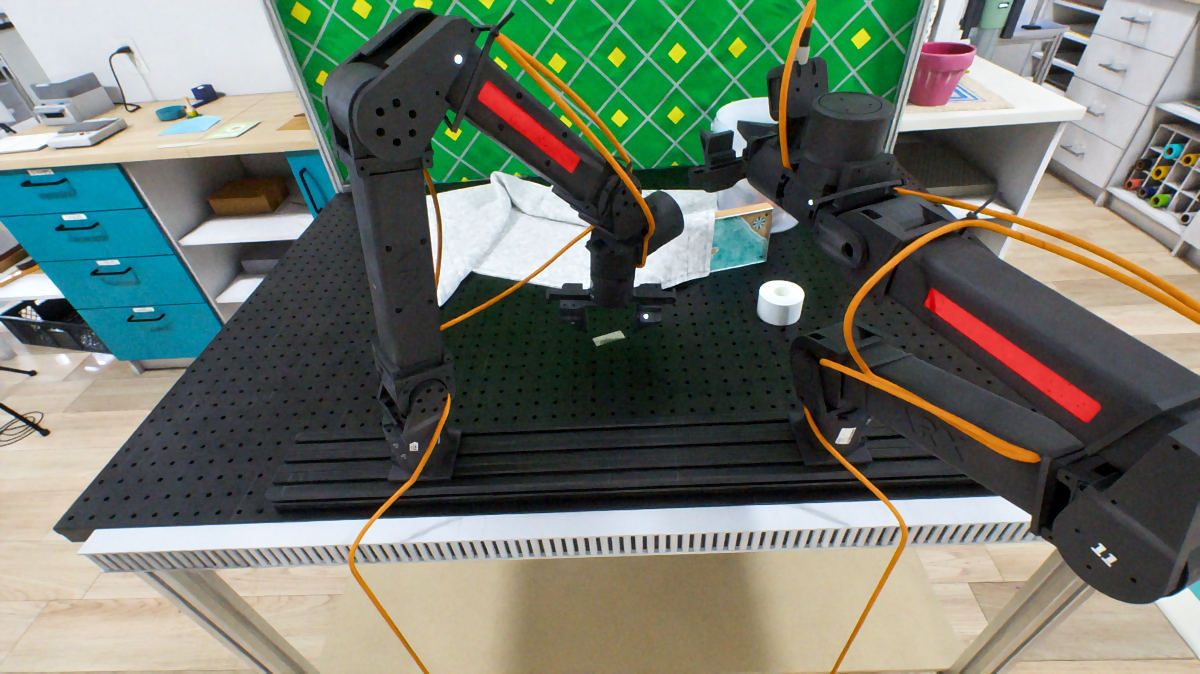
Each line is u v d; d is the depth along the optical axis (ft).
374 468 2.051
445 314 2.943
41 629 4.750
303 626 4.611
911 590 3.742
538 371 2.545
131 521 2.063
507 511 1.983
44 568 5.203
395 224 1.478
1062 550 1.118
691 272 2.965
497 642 3.672
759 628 3.624
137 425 6.599
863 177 1.462
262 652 2.923
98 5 6.043
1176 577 0.957
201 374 2.700
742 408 2.282
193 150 5.234
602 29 3.663
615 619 3.732
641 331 2.716
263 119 5.757
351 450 2.125
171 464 2.278
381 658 3.645
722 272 3.066
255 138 5.289
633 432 2.095
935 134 6.411
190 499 2.123
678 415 2.277
